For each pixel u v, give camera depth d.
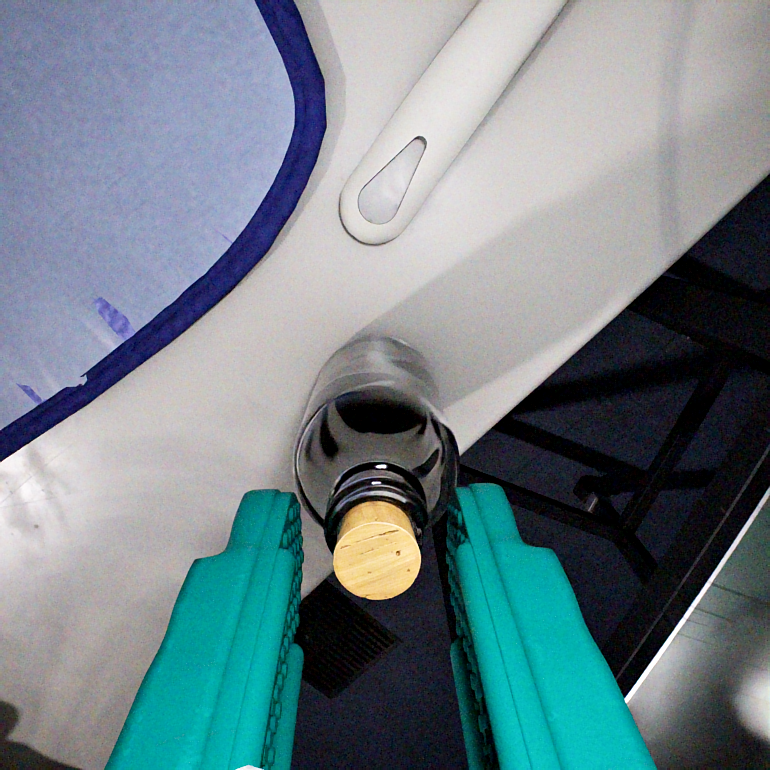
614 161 0.172
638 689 0.314
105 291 0.175
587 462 1.196
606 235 0.179
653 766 0.061
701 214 0.177
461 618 0.108
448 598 0.636
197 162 0.164
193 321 0.177
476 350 0.189
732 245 1.063
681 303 0.413
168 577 0.214
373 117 0.167
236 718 0.068
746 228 1.053
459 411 0.196
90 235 0.170
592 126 0.169
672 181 0.174
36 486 0.202
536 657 0.075
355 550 0.096
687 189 0.175
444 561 0.693
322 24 0.159
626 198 0.175
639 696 0.315
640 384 1.145
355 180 0.165
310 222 0.176
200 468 0.201
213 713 0.068
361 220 0.167
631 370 1.136
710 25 0.161
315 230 0.177
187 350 0.187
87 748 0.241
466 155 0.171
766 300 1.097
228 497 0.204
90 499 0.204
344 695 1.376
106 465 0.200
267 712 0.071
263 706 0.071
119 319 0.178
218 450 0.199
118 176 0.165
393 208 0.175
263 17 0.153
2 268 0.172
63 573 0.213
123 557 0.211
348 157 0.170
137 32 0.154
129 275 0.174
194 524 0.207
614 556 1.269
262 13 0.153
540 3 0.149
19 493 0.202
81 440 0.196
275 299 0.183
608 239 0.179
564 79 0.165
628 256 0.181
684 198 0.176
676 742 0.328
